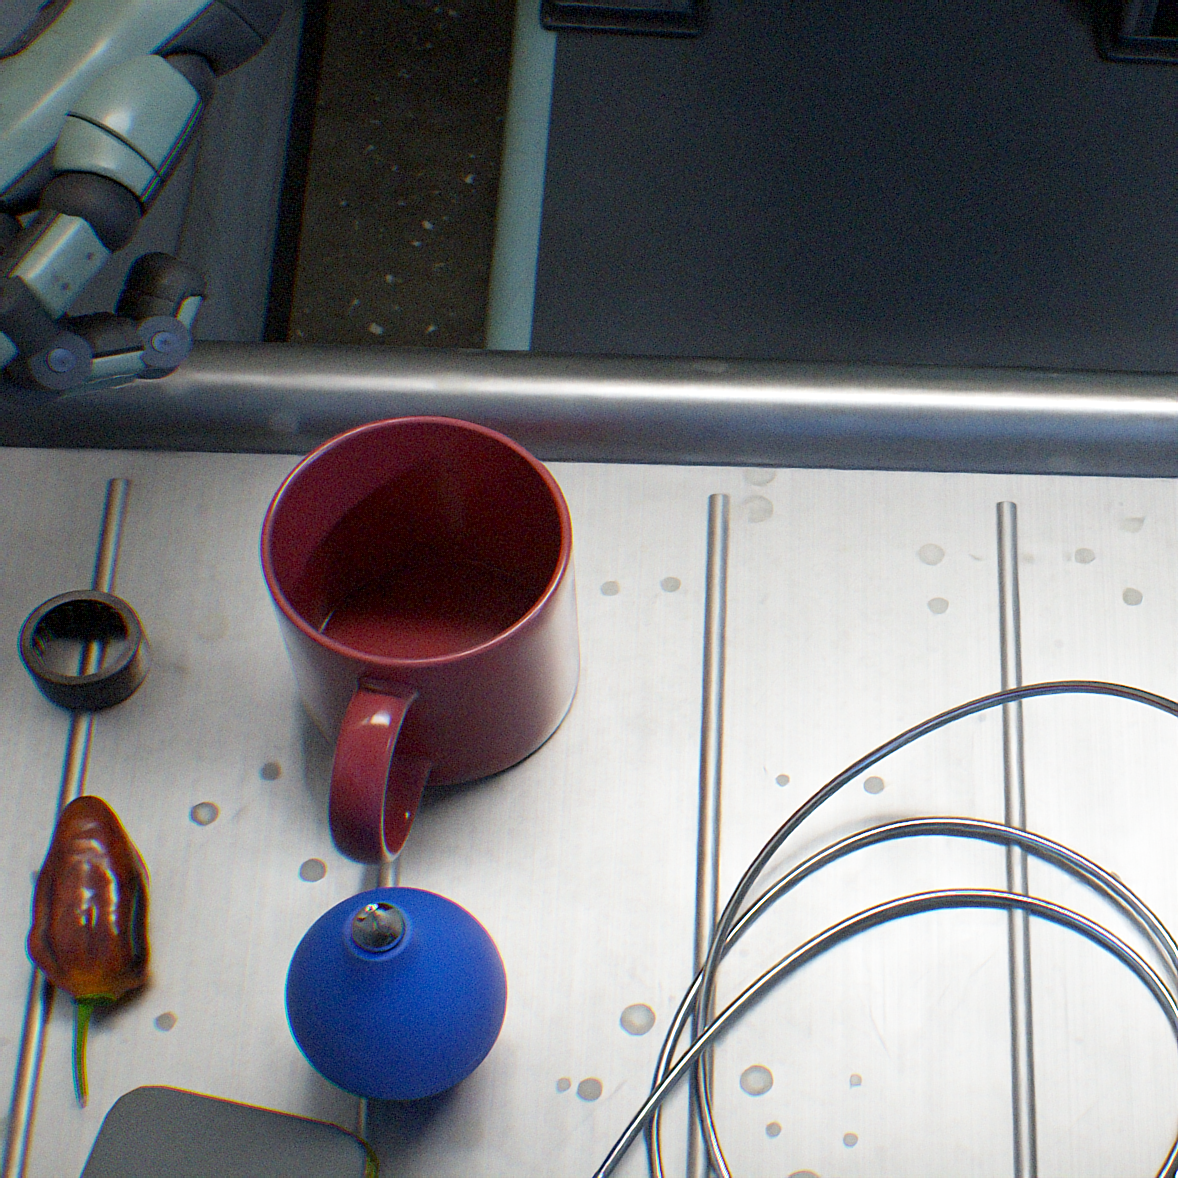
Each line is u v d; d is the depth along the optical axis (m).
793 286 1.642
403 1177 0.748
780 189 1.676
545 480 0.750
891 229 1.672
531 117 1.680
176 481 0.843
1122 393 0.878
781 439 0.862
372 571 0.827
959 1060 0.784
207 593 0.826
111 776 0.793
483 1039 0.717
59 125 0.657
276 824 0.793
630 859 0.801
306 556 0.778
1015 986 0.795
